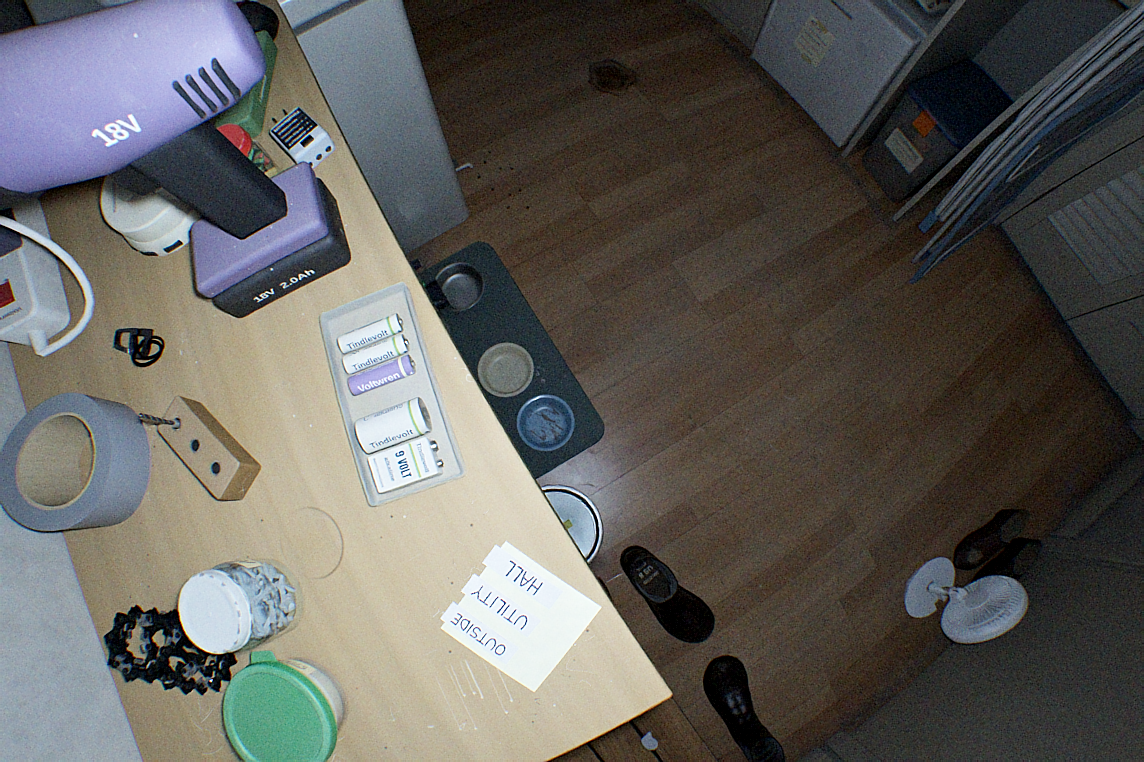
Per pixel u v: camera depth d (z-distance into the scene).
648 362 1.291
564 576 0.350
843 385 1.285
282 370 0.378
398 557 0.351
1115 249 1.109
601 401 1.269
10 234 0.356
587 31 1.532
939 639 1.135
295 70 0.446
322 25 0.585
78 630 0.317
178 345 0.381
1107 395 1.290
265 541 0.350
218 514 0.352
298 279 0.374
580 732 0.325
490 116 1.444
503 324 1.303
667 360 1.292
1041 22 1.005
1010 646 0.968
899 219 1.399
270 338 0.383
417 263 1.181
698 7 1.577
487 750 0.320
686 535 1.205
